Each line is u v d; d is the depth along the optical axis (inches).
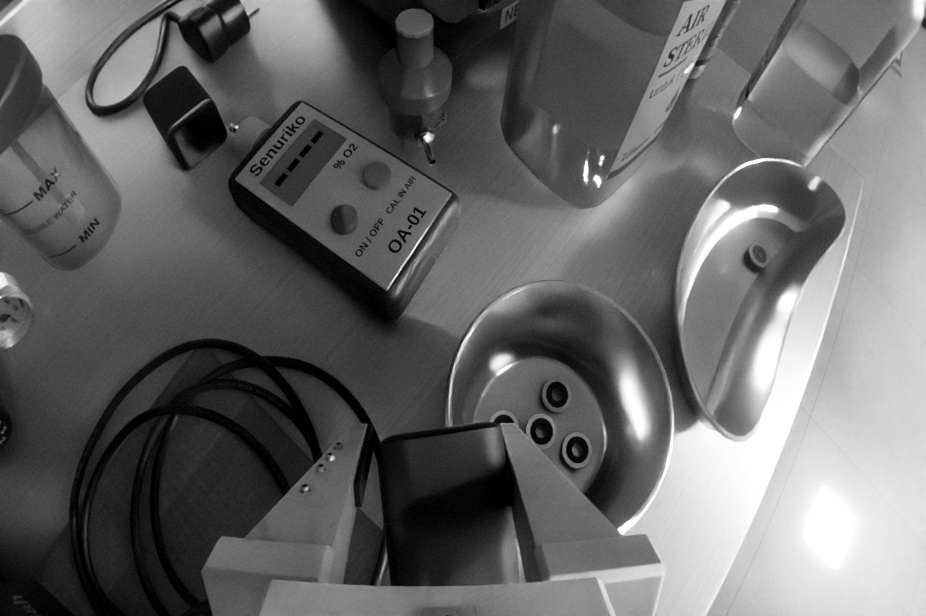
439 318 10.35
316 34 13.40
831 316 49.24
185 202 11.12
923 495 41.57
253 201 10.01
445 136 12.11
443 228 10.01
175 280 10.36
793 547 39.78
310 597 2.84
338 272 9.68
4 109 6.55
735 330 10.52
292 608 2.74
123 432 8.62
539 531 4.03
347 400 9.46
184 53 13.07
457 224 10.65
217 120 11.08
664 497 9.20
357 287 9.61
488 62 13.20
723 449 9.59
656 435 7.92
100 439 8.96
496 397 9.78
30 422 8.92
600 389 9.60
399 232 9.73
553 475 4.93
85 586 7.56
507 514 5.14
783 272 10.82
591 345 9.27
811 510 41.09
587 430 9.62
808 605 37.69
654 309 10.69
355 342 10.07
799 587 38.35
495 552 4.96
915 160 61.47
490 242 11.07
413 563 4.79
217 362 9.58
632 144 9.61
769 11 71.09
